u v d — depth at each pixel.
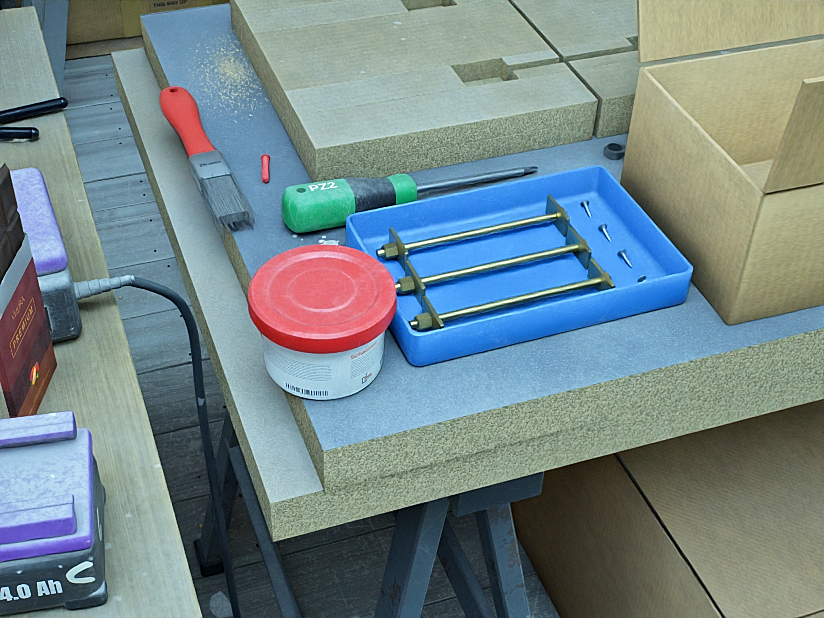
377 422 0.751
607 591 1.420
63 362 0.750
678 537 1.230
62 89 2.366
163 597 0.620
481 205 0.904
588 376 0.788
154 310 2.039
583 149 0.995
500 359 0.798
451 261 0.870
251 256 0.874
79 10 2.670
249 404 0.813
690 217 0.849
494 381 0.782
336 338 0.718
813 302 0.843
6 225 0.653
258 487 0.786
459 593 1.332
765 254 0.794
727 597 1.176
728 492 1.278
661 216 0.889
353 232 0.851
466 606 1.317
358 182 0.899
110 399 0.727
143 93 1.115
